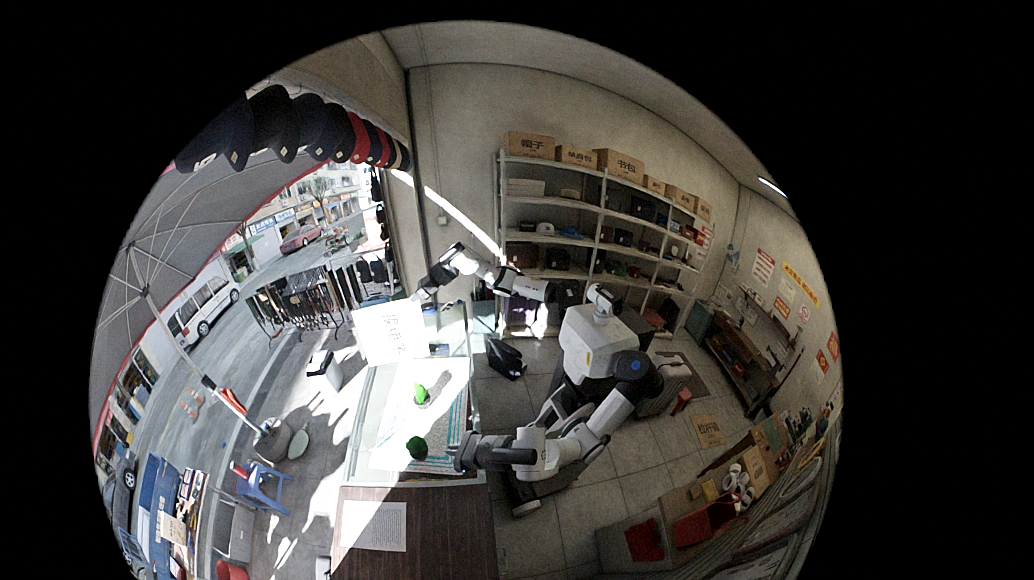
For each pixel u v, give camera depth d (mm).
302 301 2551
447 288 2545
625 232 1697
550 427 1060
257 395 2480
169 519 482
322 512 1556
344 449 1928
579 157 1095
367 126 400
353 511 696
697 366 2317
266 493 1618
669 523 676
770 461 605
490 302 2482
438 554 609
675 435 1742
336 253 6924
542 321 2582
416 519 682
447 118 1008
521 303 2384
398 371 1098
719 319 1991
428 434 875
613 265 2021
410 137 1188
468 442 617
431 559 599
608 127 849
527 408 2096
